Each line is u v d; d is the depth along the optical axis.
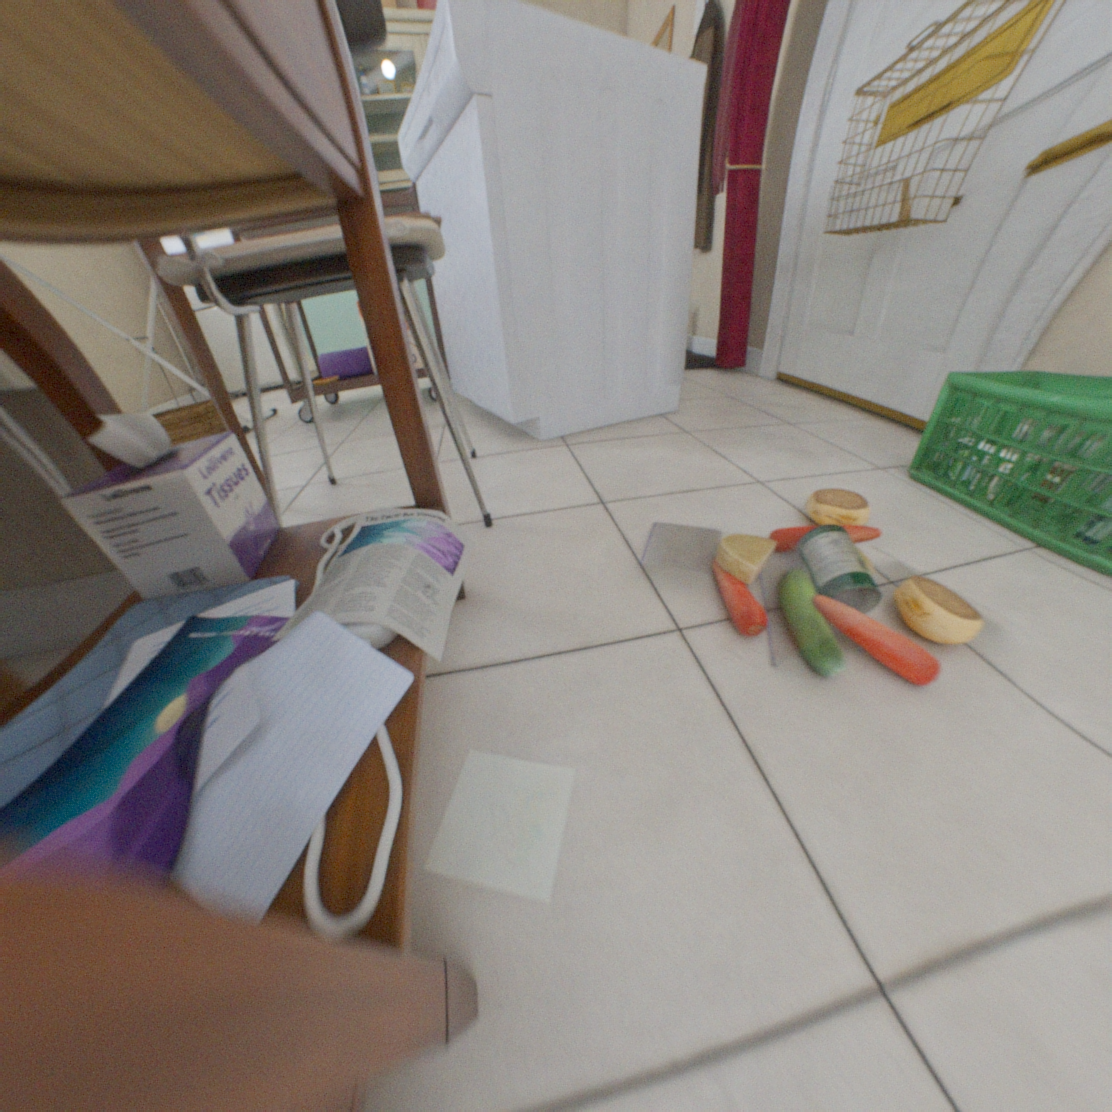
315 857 0.160
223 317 2.162
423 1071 0.189
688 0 1.520
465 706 0.409
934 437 0.714
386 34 0.323
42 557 0.432
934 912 0.228
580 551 0.628
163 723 0.210
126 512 0.277
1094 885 0.232
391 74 1.984
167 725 0.209
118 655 0.264
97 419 0.310
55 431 0.355
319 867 0.160
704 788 0.324
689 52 1.572
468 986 0.200
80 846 0.154
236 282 0.418
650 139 0.764
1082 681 0.358
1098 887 0.231
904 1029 0.190
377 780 0.196
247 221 0.264
